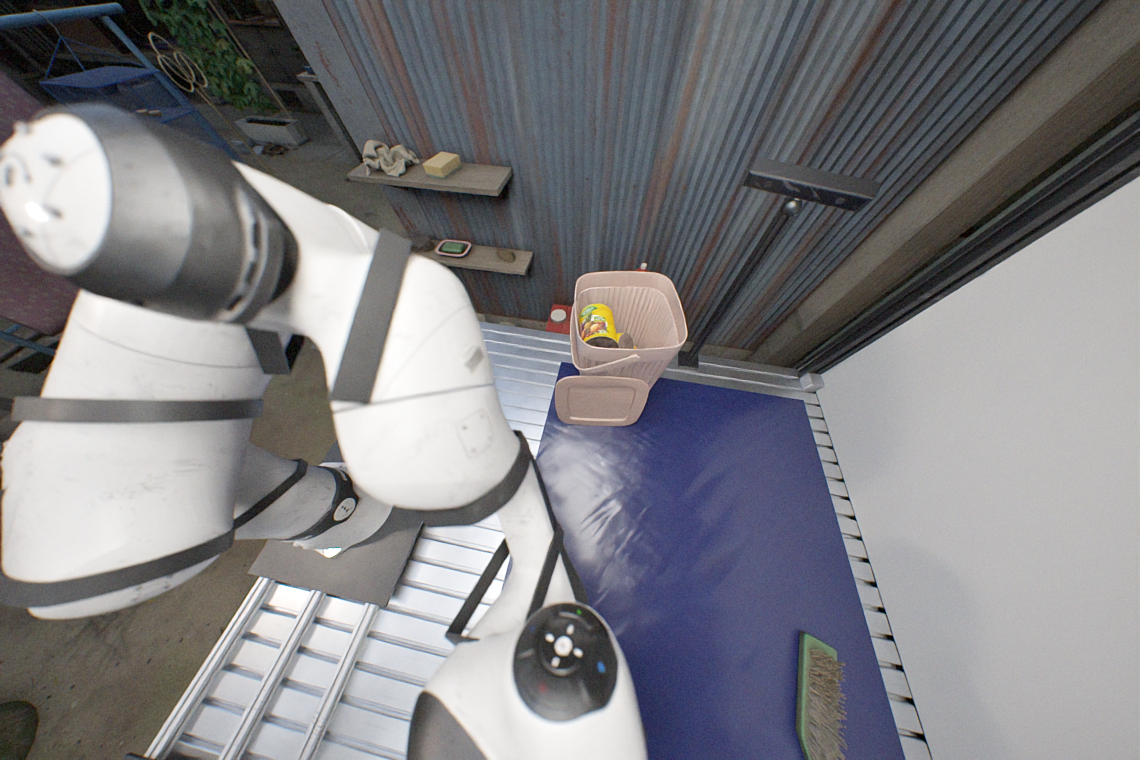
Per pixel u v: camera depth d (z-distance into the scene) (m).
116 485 0.215
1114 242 0.333
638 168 0.811
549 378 0.760
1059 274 0.370
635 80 0.659
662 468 0.635
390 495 0.165
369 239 0.216
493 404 0.203
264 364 0.249
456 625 0.242
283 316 0.169
